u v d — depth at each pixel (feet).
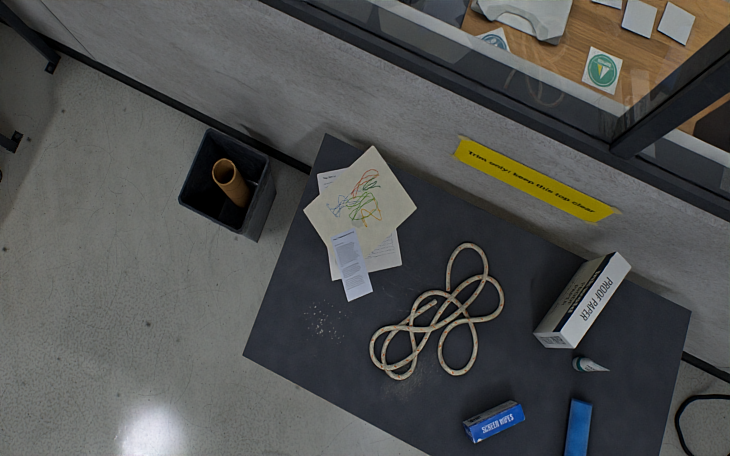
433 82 3.828
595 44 5.159
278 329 4.780
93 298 7.295
